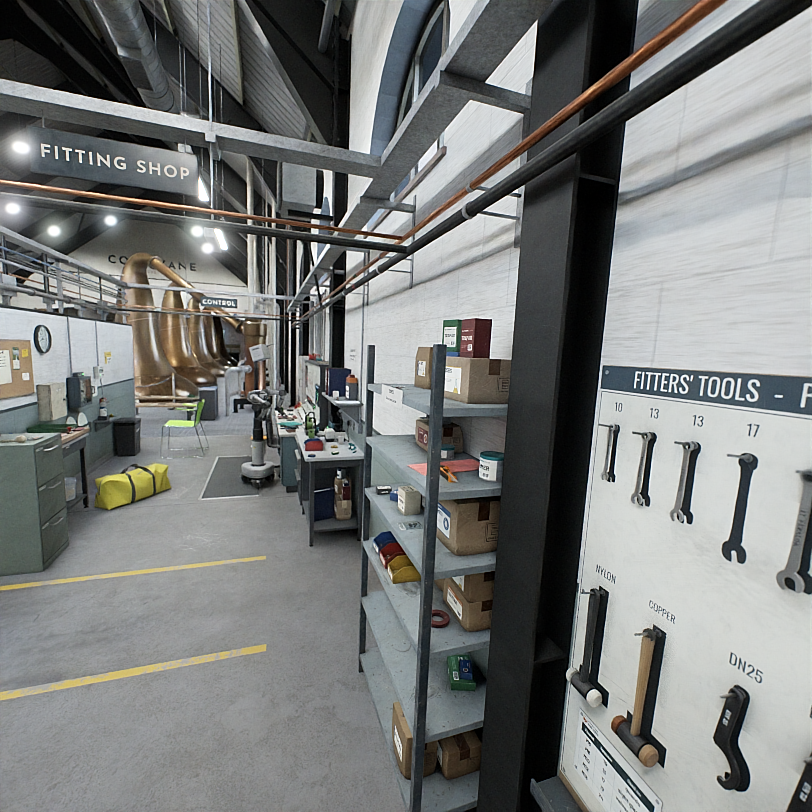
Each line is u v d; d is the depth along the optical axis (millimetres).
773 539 750
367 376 2121
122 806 1621
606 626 1119
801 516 692
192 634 2593
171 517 4306
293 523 4289
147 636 2559
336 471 4578
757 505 775
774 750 750
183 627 2654
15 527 3108
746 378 792
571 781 1249
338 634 2651
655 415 976
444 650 1439
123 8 3994
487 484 1446
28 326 4119
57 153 1704
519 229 1519
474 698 1638
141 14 4251
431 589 1382
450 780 1658
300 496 4498
